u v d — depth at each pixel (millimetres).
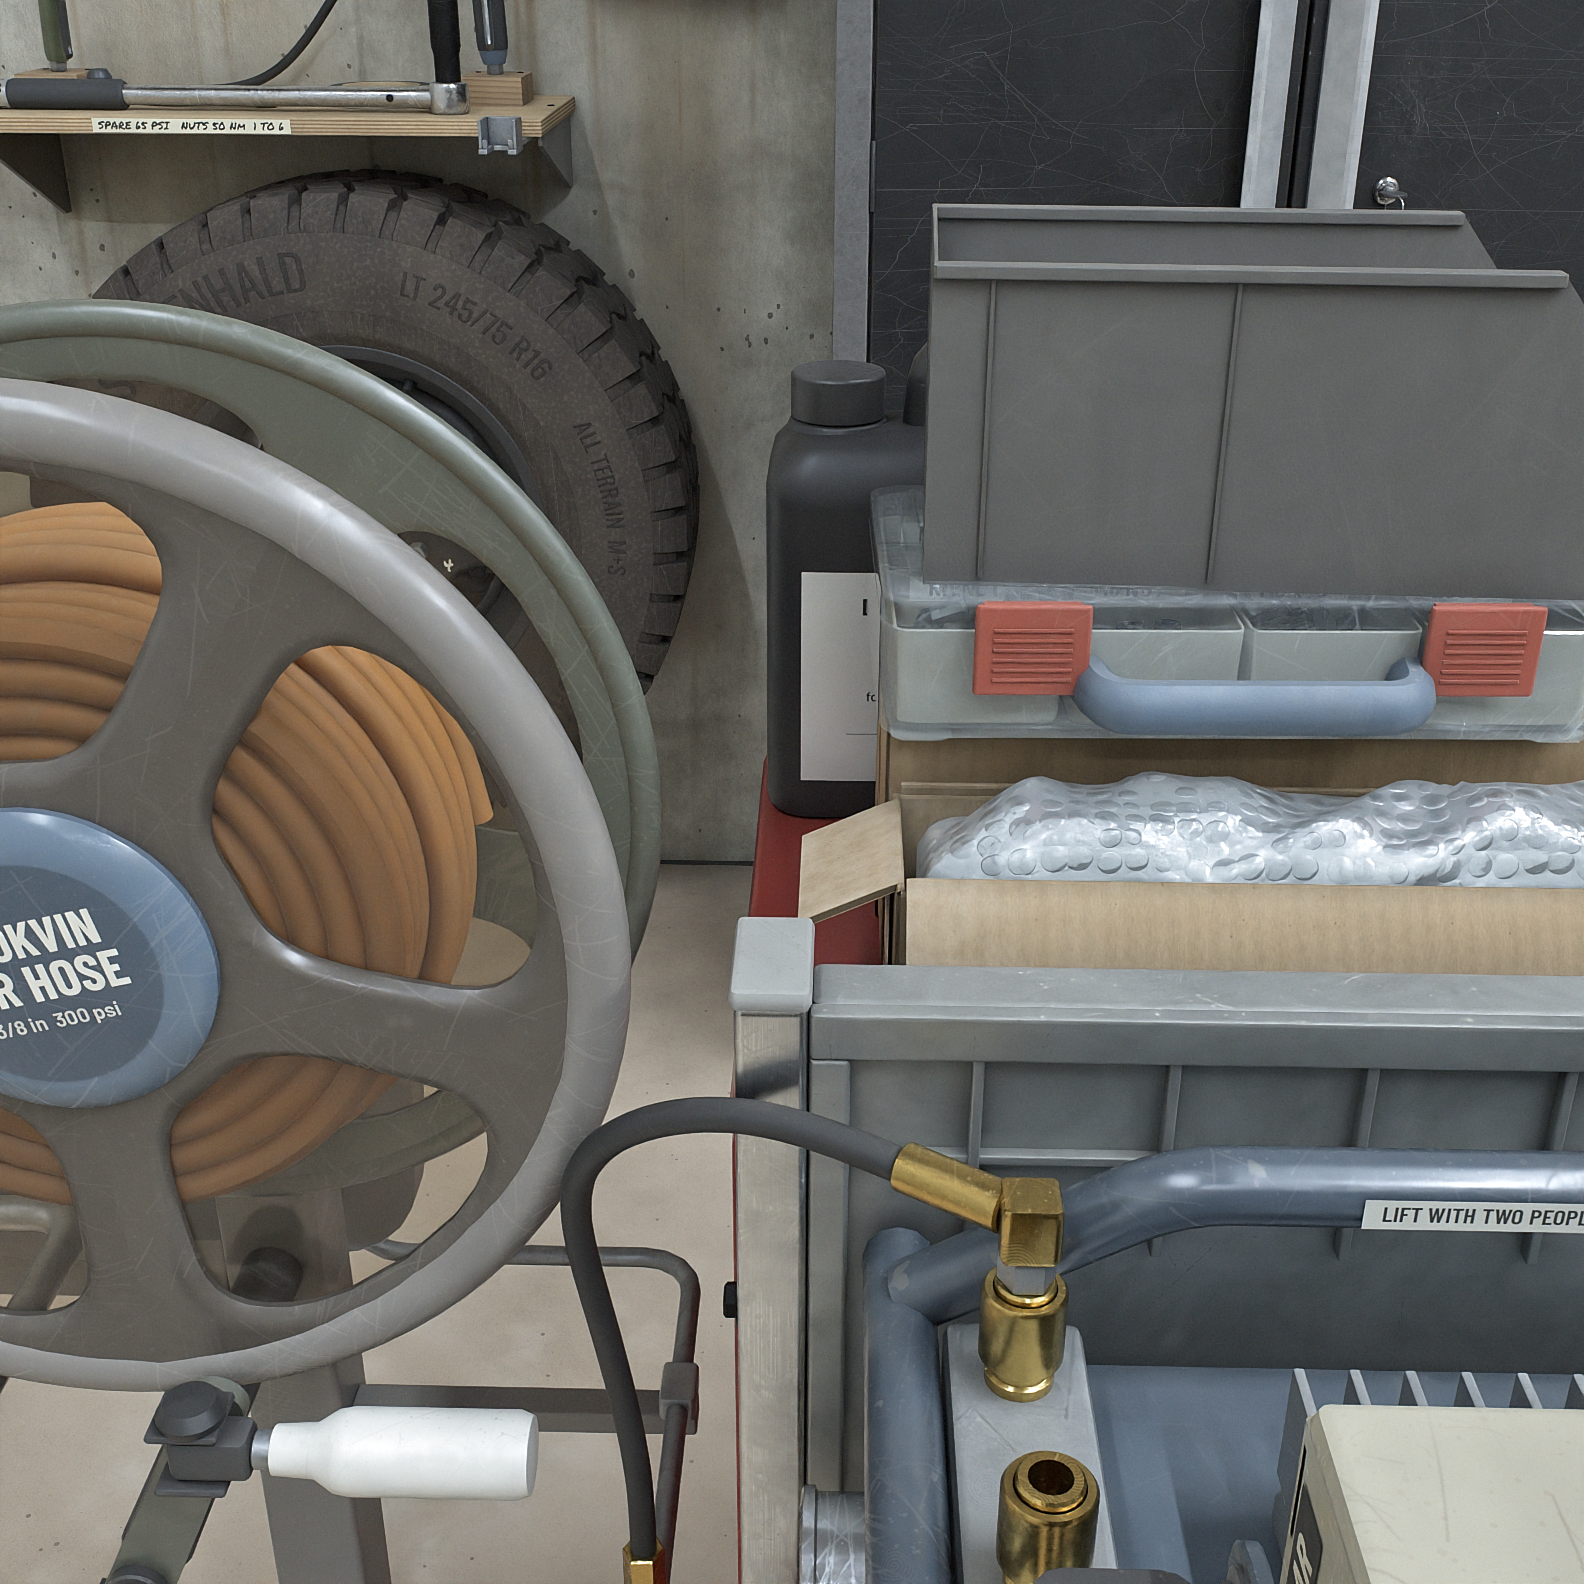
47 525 697
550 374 2043
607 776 776
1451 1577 326
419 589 605
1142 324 672
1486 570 704
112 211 2254
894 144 1632
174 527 598
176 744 631
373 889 668
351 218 1986
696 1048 2198
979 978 632
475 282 2004
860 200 1651
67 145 2222
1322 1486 354
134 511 598
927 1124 638
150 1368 751
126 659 631
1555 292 659
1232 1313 671
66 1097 684
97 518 698
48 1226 884
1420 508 695
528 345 2029
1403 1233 654
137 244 2271
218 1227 951
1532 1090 626
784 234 2248
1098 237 792
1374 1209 569
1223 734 695
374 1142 861
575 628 747
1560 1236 653
